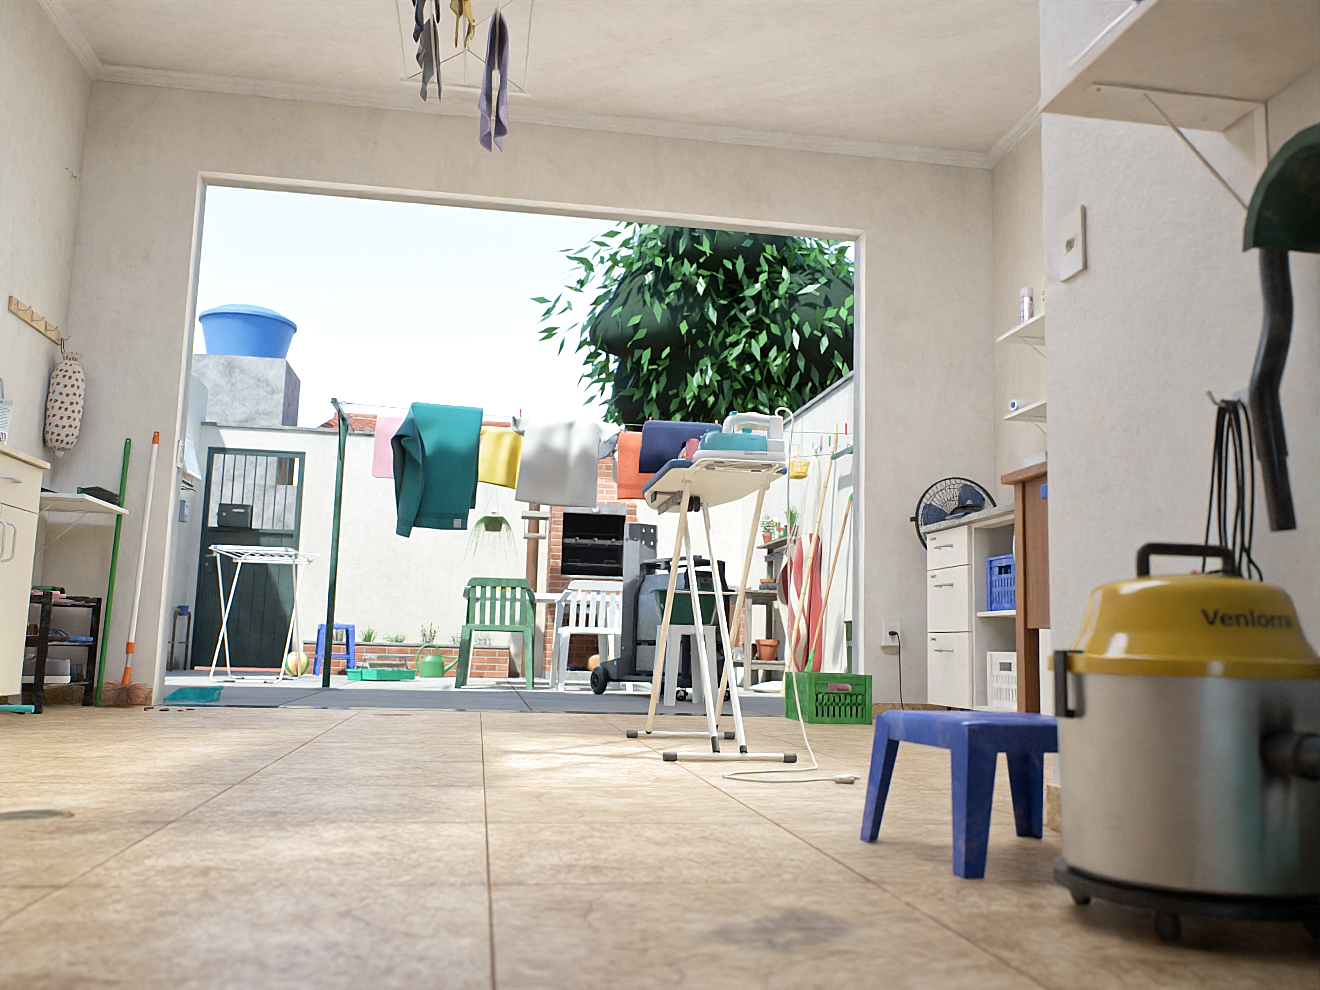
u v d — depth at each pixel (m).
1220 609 1.327
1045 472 2.537
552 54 5.156
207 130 5.443
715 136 5.843
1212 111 1.683
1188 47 1.510
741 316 14.811
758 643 9.262
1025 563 2.645
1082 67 1.578
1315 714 1.295
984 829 1.659
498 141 4.656
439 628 10.978
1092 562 2.058
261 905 1.356
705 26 4.890
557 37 5.011
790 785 2.721
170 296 5.317
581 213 5.817
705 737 4.047
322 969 1.101
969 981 1.119
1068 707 1.419
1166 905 1.268
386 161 5.566
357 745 3.447
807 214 5.892
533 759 3.170
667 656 6.439
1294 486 1.554
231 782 2.490
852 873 1.653
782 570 8.915
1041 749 1.716
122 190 5.342
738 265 14.622
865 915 1.389
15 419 4.708
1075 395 2.146
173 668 10.298
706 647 6.483
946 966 1.171
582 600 8.148
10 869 1.520
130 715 4.447
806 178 5.917
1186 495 1.792
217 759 2.948
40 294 4.904
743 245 14.584
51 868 1.534
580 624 8.156
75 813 2.005
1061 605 2.160
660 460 7.144
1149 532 1.886
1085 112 1.697
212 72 5.406
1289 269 1.522
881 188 5.979
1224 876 1.260
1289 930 1.372
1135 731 1.321
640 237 14.978
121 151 5.364
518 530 11.221
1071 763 1.408
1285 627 1.336
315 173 5.501
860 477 5.821
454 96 5.578
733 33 4.939
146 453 5.210
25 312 4.716
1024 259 5.666
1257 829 1.260
